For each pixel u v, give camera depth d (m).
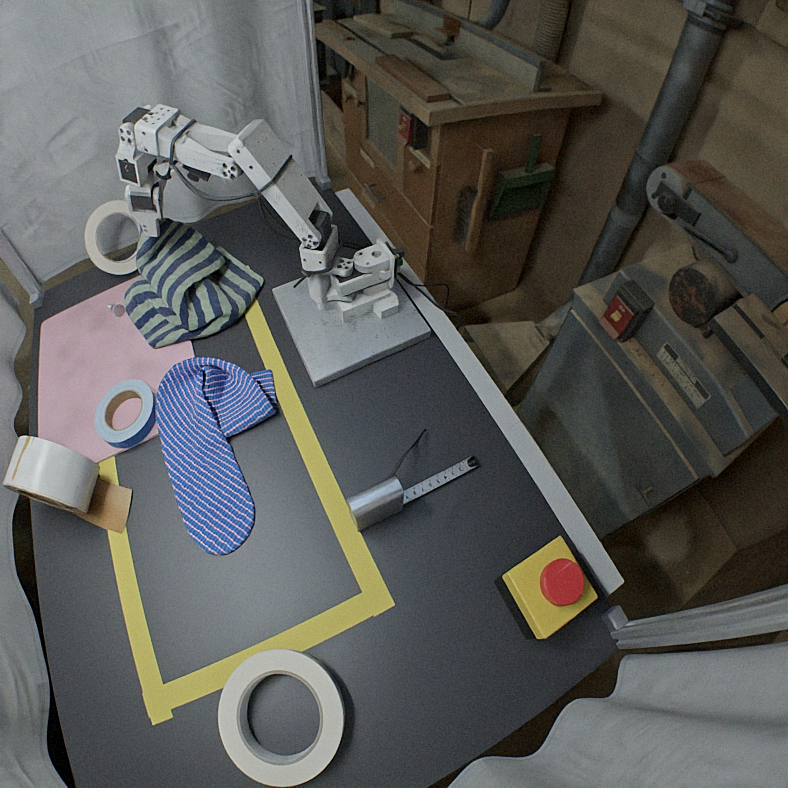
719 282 0.697
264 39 0.553
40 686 0.322
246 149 0.377
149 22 0.446
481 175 1.130
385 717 0.342
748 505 1.129
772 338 0.550
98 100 0.494
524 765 0.294
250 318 0.588
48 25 0.380
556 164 1.494
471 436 0.493
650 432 0.894
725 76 0.773
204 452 0.474
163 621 0.382
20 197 0.526
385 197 1.551
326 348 0.540
